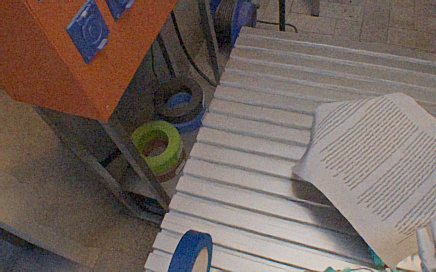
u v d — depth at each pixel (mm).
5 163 814
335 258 519
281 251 525
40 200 951
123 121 1269
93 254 1258
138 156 835
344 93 654
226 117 663
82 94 597
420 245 341
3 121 786
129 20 659
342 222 534
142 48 723
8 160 821
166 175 1128
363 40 1659
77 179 1088
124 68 679
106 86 638
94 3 549
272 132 633
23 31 491
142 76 1325
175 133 1141
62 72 555
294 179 585
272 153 611
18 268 1309
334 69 686
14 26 487
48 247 1095
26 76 611
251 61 733
